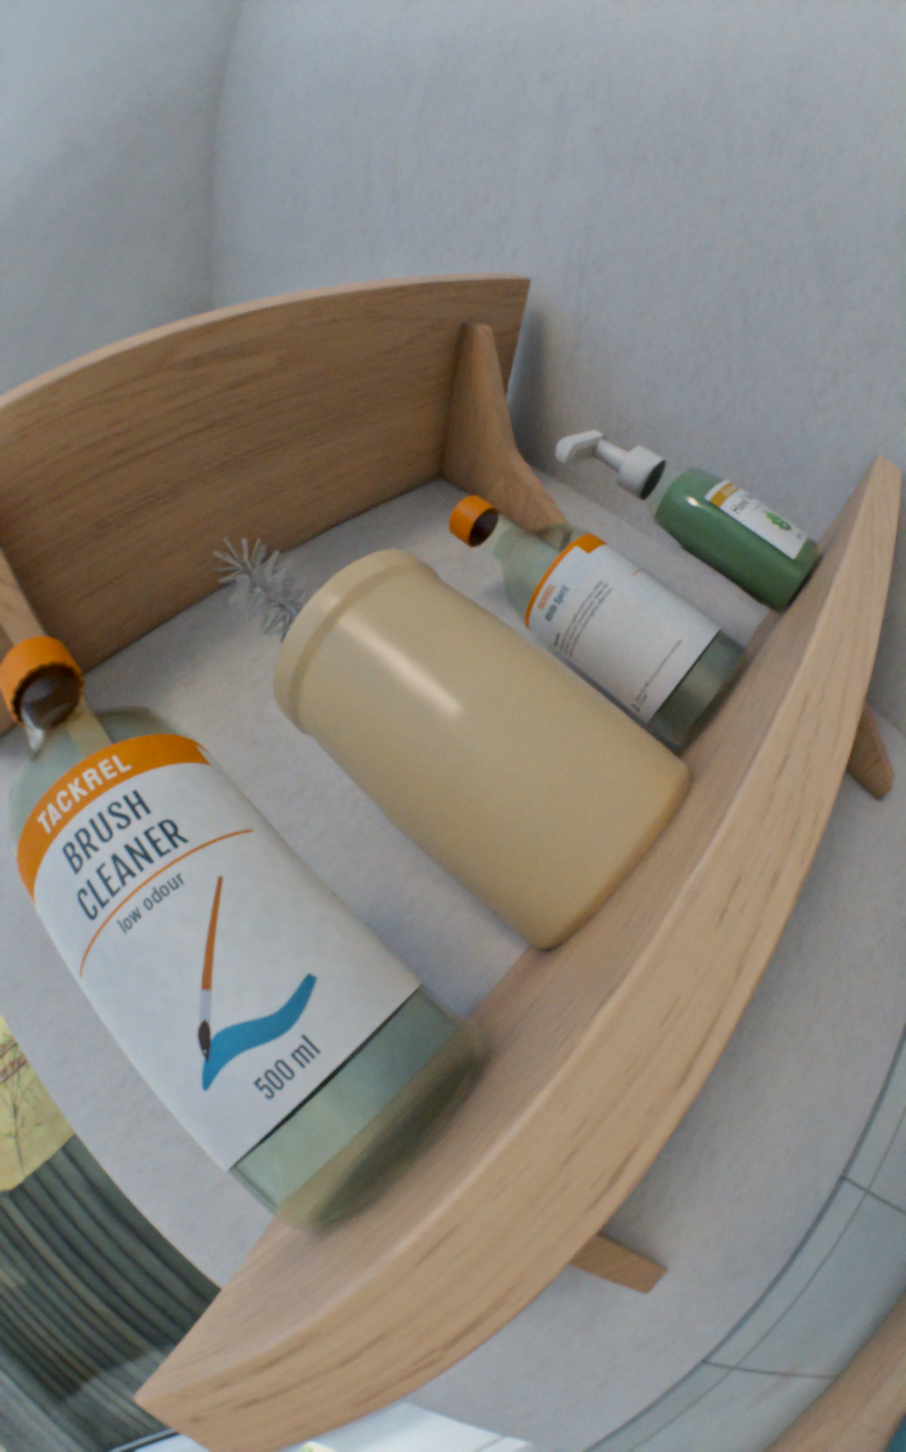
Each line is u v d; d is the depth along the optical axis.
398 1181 0.082
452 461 0.479
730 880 0.092
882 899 0.319
